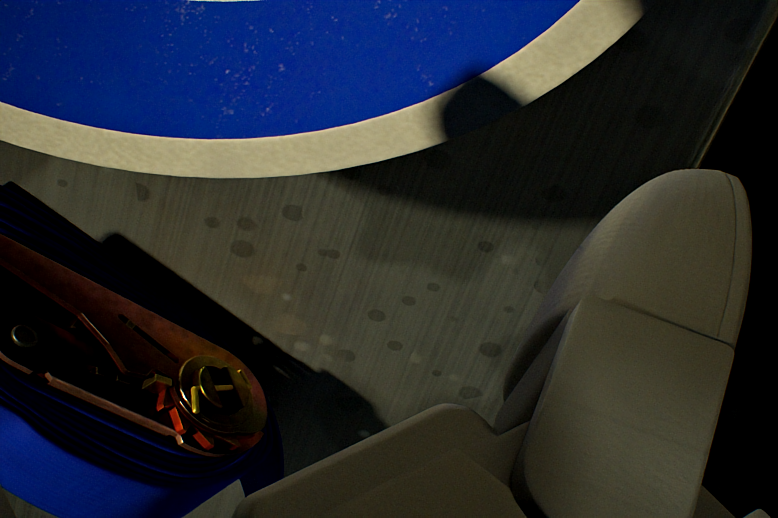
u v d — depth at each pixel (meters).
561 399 0.134
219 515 0.479
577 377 0.136
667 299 0.146
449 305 0.407
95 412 0.383
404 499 0.124
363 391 0.433
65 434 0.373
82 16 0.309
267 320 0.423
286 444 0.453
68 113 0.304
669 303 0.146
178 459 0.392
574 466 0.130
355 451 0.130
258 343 0.429
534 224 0.385
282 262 0.408
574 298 0.147
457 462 0.127
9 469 0.378
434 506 0.124
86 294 0.391
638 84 0.354
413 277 0.403
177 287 0.421
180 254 0.413
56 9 0.308
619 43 0.348
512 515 0.125
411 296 0.408
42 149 0.309
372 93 0.291
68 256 0.405
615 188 0.374
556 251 0.389
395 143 0.293
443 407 0.135
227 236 0.406
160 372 0.393
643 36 0.346
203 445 0.395
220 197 0.398
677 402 0.137
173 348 0.401
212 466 0.398
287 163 0.300
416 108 0.287
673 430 0.135
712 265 0.151
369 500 0.123
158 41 0.307
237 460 0.405
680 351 0.141
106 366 0.389
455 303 0.406
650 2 0.264
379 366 0.426
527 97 0.281
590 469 0.130
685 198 0.159
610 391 0.136
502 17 0.279
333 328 0.420
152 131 0.303
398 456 0.131
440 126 0.288
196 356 0.404
